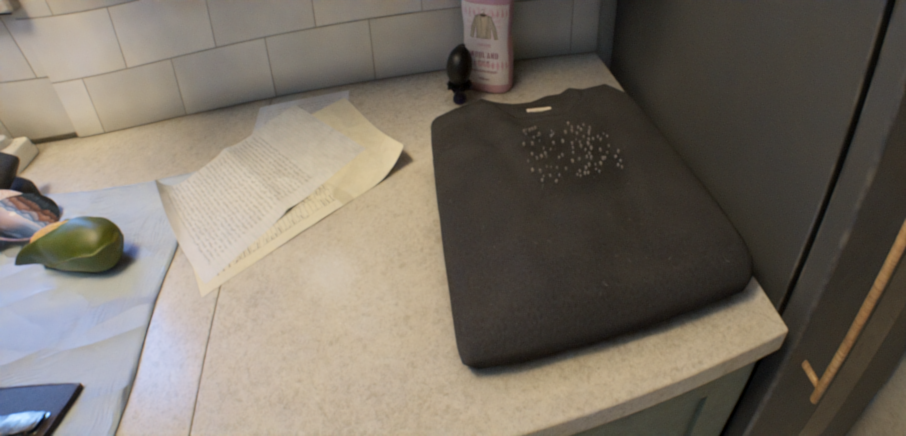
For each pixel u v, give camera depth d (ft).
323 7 2.498
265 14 2.403
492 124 2.123
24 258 1.455
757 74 1.749
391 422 1.319
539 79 2.850
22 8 1.909
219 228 1.839
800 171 1.567
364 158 2.240
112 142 2.277
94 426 1.145
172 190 1.947
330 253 1.794
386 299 1.652
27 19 1.937
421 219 1.958
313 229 1.883
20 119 2.137
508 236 1.632
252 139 2.327
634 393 1.417
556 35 3.012
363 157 2.246
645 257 1.623
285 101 2.616
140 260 1.652
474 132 2.086
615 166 1.943
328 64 2.662
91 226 1.506
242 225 1.864
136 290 1.537
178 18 2.226
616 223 1.716
